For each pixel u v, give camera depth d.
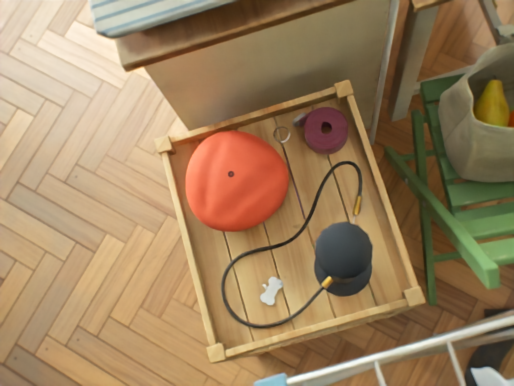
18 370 1.797
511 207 1.281
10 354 1.810
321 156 1.240
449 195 1.302
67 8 2.038
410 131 1.813
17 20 2.050
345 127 1.208
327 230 0.963
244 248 1.218
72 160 1.919
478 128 1.118
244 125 1.270
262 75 1.227
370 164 1.195
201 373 1.734
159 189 1.866
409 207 1.766
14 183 1.925
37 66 2.004
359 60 1.283
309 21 1.075
